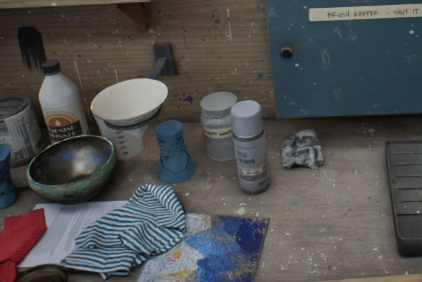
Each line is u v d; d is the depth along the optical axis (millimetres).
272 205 1175
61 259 1078
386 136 1362
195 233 1113
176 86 1422
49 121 1302
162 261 1055
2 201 1210
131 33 1365
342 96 1251
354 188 1205
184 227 1101
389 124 1405
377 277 958
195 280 1011
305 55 1213
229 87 1418
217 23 1347
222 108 1268
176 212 1132
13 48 1394
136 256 1055
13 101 1367
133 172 1299
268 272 1021
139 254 1068
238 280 1005
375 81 1233
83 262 1048
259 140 1160
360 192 1193
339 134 1381
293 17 1177
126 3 1221
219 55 1382
